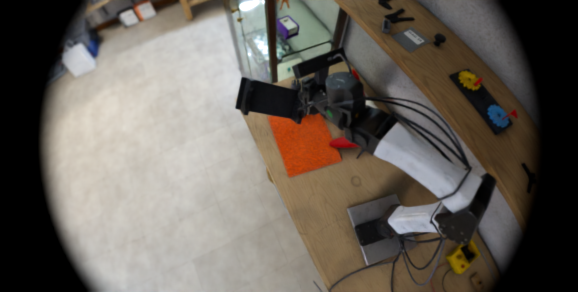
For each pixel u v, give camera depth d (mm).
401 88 863
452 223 362
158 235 1528
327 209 776
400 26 559
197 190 1686
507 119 421
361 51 993
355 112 434
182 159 1794
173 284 1390
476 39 520
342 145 847
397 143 392
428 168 364
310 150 870
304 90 510
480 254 704
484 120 433
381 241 715
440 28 567
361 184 819
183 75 2189
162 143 1853
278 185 810
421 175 383
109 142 1844
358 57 1031
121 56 2317
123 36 2474
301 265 1476
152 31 2502
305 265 1477
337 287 668
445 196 356
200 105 2031
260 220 1602
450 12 553
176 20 2590
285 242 1540
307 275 1449
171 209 1615
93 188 1655
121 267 1412
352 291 663
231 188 1700
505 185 371
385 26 534
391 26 557
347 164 852
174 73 2201
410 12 592
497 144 410
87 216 1552
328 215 768
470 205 318
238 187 1705
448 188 346
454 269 678
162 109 2005
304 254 1508
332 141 855
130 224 1551
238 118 1978
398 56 507
